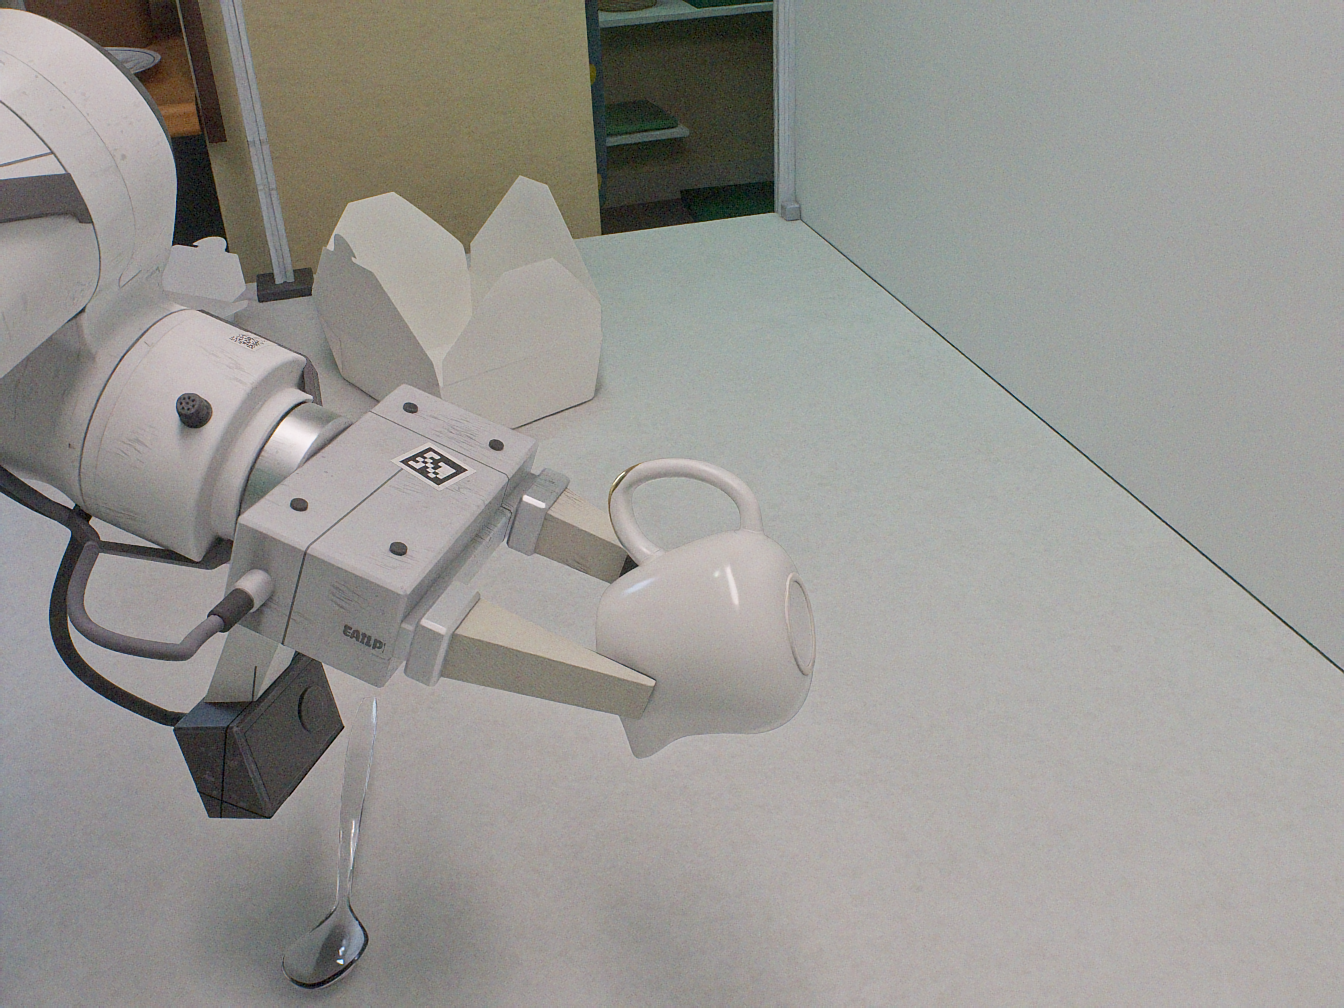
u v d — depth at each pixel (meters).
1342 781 0.714
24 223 0.406
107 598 0.927
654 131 3.761
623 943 0.642
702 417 1.129
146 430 0.468
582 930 0.650
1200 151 0.841
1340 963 0.611
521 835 0.708
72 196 0.415
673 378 1.200
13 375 0.475
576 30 1.731
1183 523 0.929
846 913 0.652
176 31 2.056
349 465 0.488
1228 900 0.647
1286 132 0.763
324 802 0.737
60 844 0.717
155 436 0.468
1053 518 0.962
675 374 1.207
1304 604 0.820
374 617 0.445
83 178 0.425
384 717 0.800
